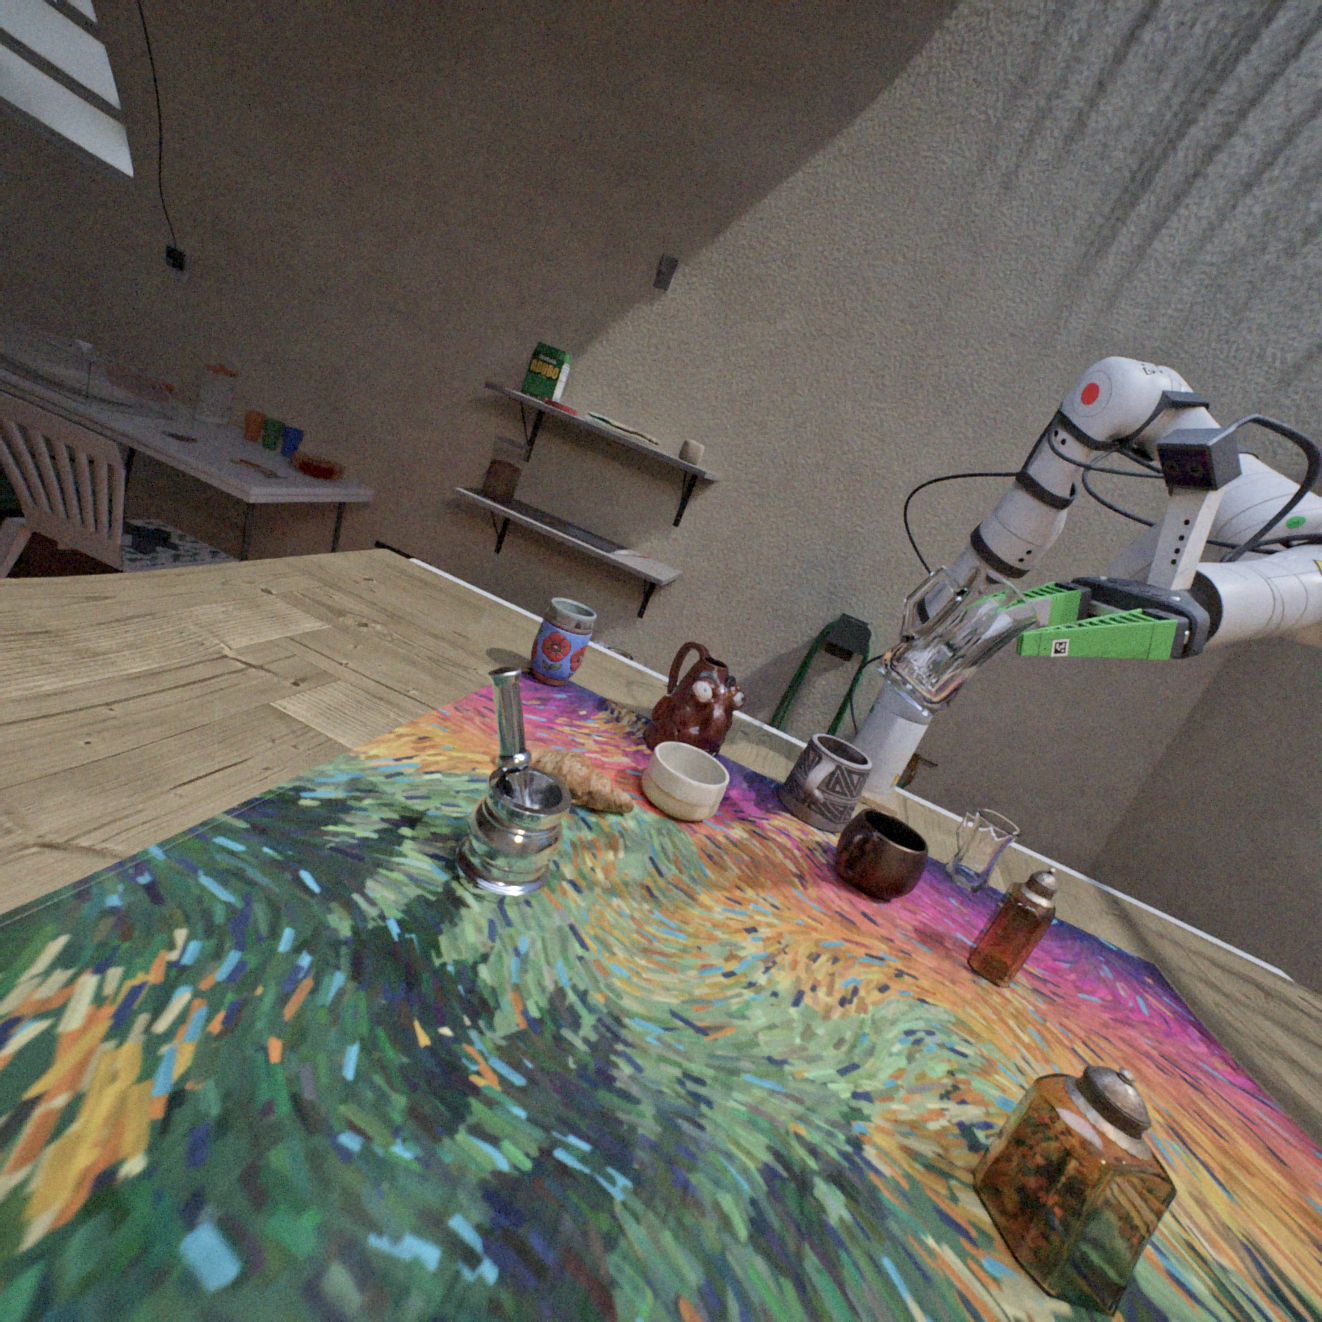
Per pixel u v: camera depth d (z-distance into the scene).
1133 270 2.059
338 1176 0.366
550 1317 0.351
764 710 2.620
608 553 2.373
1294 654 1.969
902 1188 0.486
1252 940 1.710
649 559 2.572
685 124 2.271
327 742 0.729
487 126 2.427
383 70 2.480
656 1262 0.385
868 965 0.723
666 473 2.529
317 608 1.031
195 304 2.862
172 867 0.502
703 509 2.523
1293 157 1.976
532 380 2.425
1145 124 2.008
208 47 2.624
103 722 0.618
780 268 2.297
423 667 0.982
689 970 0.617
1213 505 0.528
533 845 0.597
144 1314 0.326
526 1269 0.361
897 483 2.347
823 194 2.217
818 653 2.528
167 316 2.906
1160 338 2.075
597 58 2.297
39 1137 0.360
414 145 2.504
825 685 2.545
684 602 2.610
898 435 2.316
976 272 2.157
